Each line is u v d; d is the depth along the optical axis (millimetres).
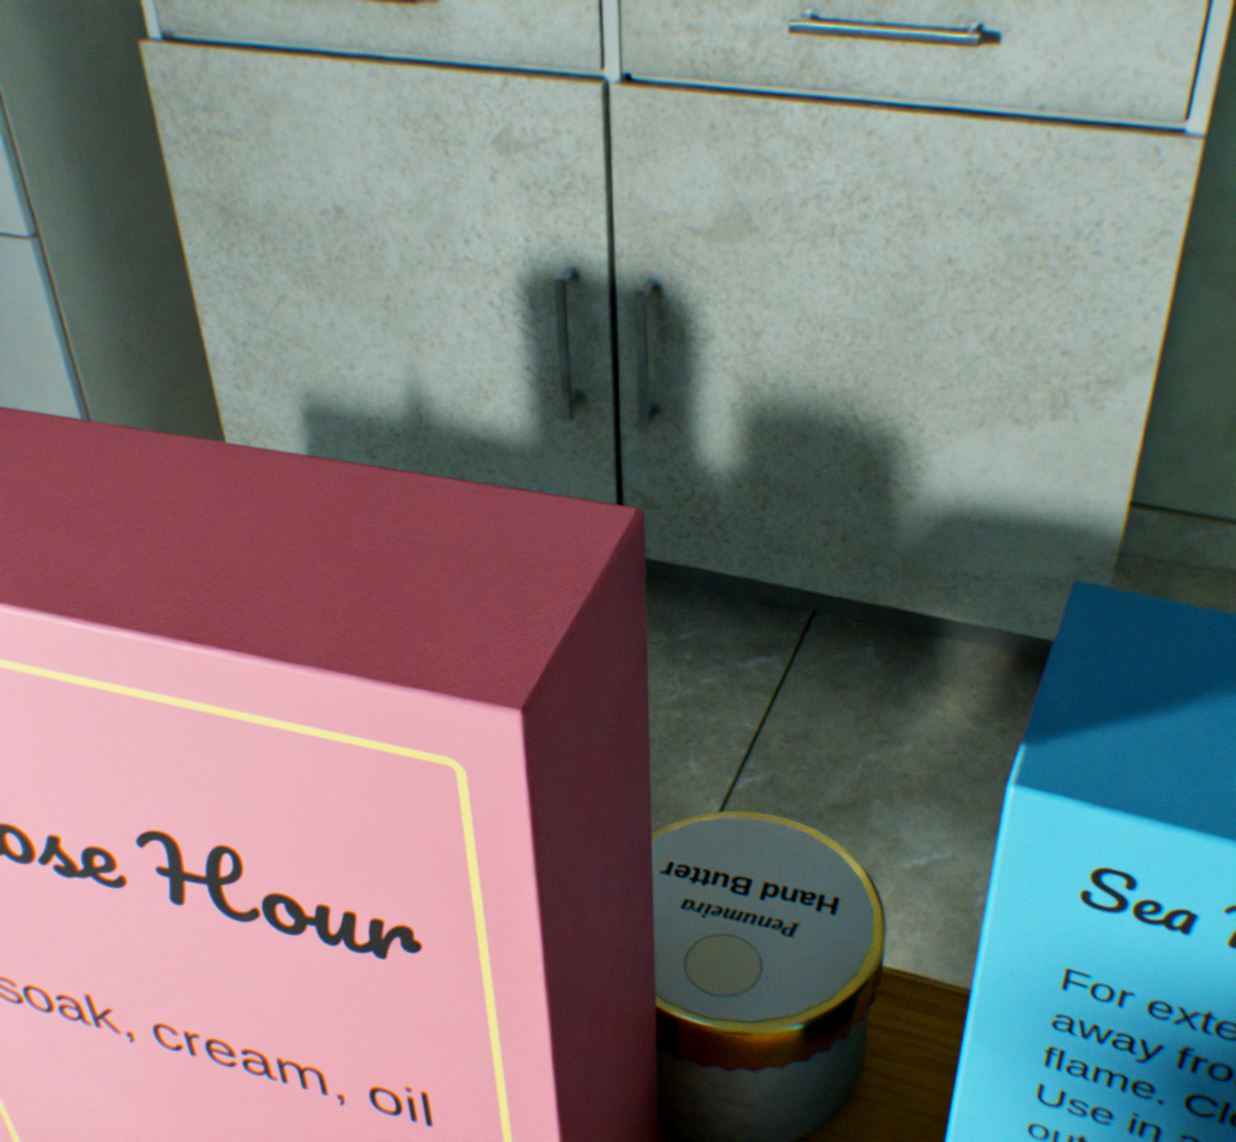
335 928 248
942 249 1504
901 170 1474
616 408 1782
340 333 1867
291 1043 274
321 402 1946
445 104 1627
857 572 1771
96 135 1879
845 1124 364
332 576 232
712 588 1954
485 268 1728
